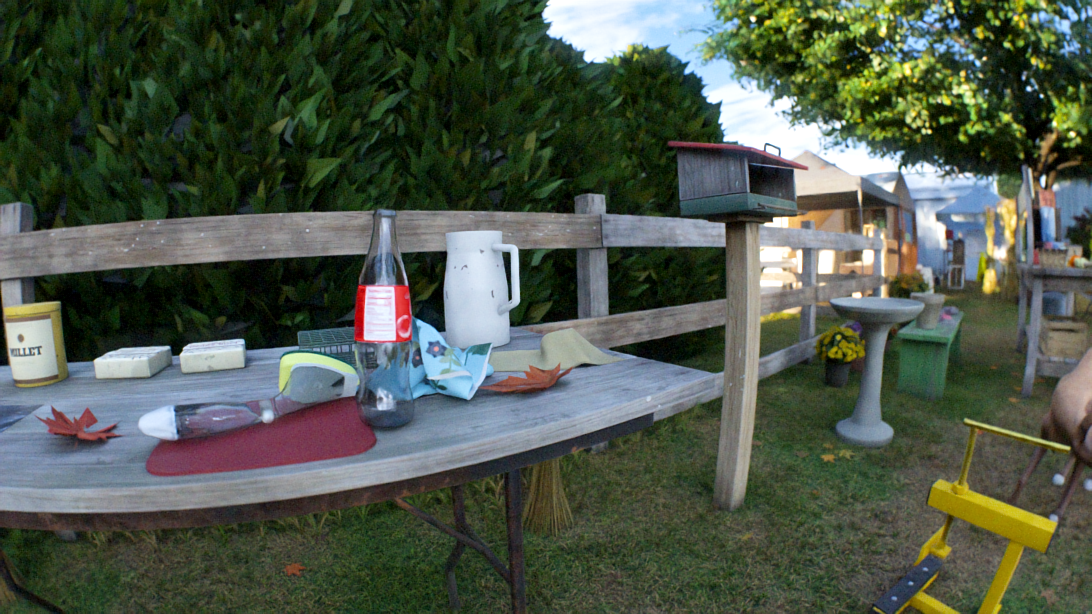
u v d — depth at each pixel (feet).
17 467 0.626
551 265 10.602
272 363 2.226
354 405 1.528
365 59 7.505
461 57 7.462
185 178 5.188
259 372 2.013
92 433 0.931
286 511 1.078
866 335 5.551
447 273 2.684
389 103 7.964
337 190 6.341
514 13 8.540
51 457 0.752
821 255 30.281
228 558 3.364
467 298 2.591
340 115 6.257
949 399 5.980
